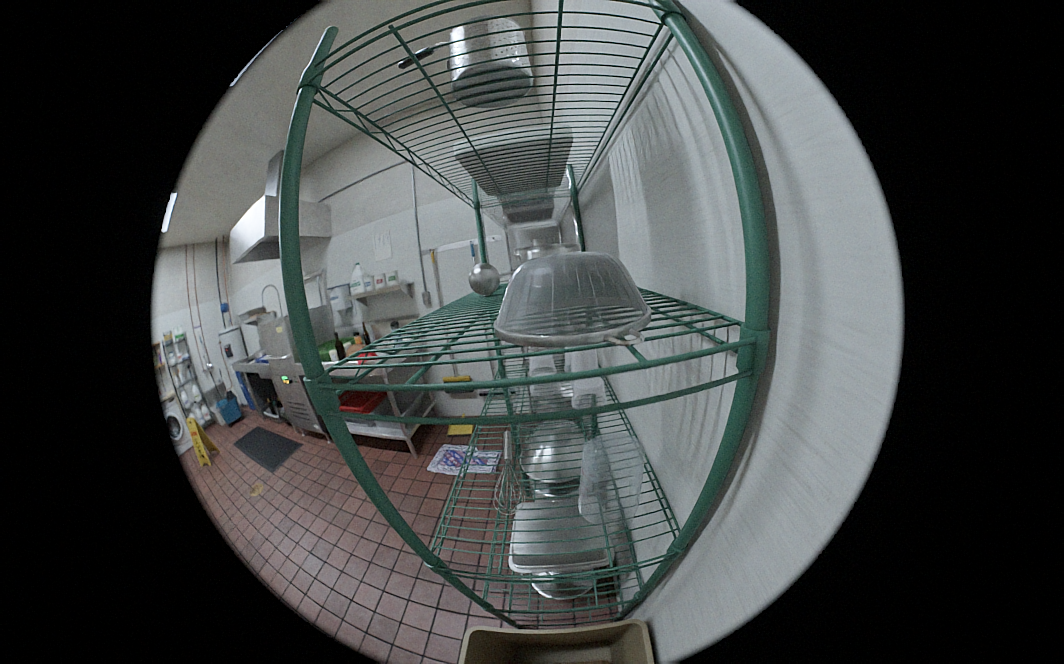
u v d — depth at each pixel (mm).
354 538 869
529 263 255
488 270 642
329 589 415
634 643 179
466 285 2154
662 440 416
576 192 978
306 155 1697
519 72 253
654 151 305
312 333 186
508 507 413
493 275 646
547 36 666
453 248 2087
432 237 2075
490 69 238
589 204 841
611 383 869
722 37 66
